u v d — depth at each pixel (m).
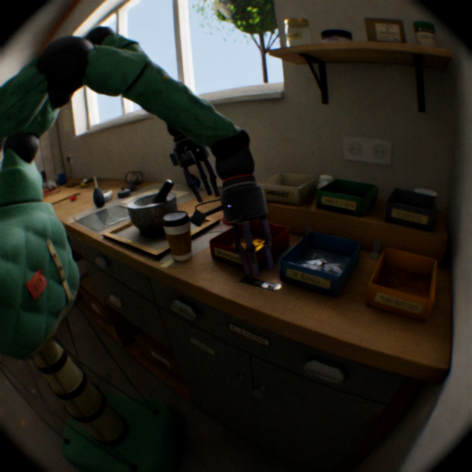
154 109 0.387
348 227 0.613
